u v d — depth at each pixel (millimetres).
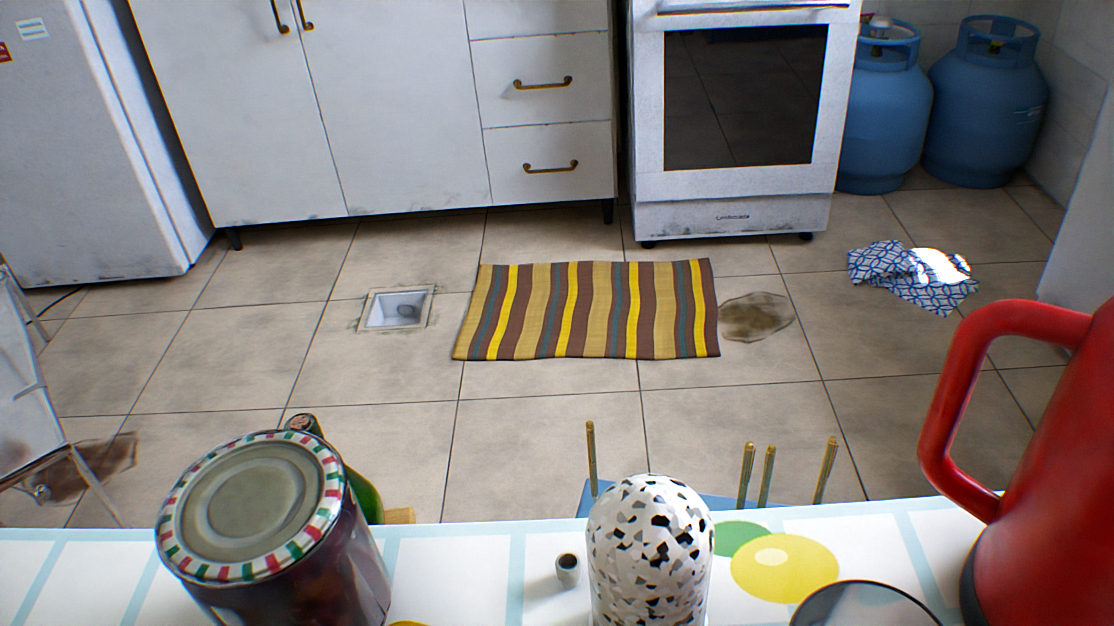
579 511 821
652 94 1693
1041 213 2024
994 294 1755
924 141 2170
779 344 1675
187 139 1905
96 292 2077
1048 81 2055
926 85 1981
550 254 2031
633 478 309
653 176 1830
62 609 403
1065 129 1998
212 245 2224
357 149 1932
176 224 1993
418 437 1537
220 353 1806
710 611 380
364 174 1979
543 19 1715
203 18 1699
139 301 2019
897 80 1940
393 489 1434
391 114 1869
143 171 1837
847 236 1996
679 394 1577
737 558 403
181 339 1864
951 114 2037
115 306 2010
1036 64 1996
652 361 1664
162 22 1701
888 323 1702
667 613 298
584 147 1930
